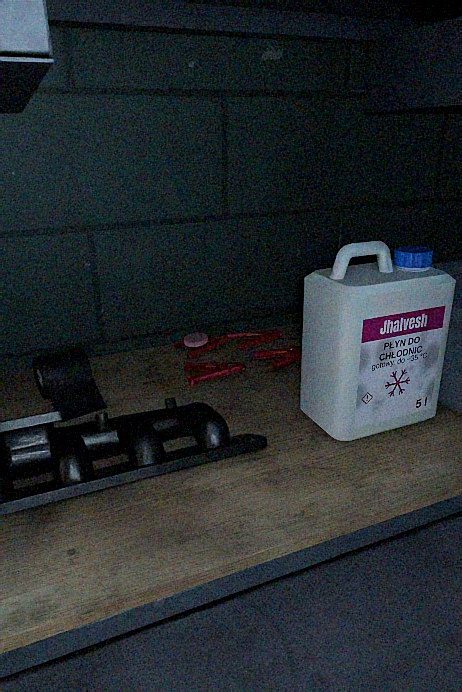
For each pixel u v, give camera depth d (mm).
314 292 720
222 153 1078
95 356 1121
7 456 623
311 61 1084
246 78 1043
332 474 675
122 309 1109
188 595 531
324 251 1259
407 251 726
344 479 665
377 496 632
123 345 1138
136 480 671
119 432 688
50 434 676
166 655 698
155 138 1015
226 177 1099
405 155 1256
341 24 989
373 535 618
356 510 609
